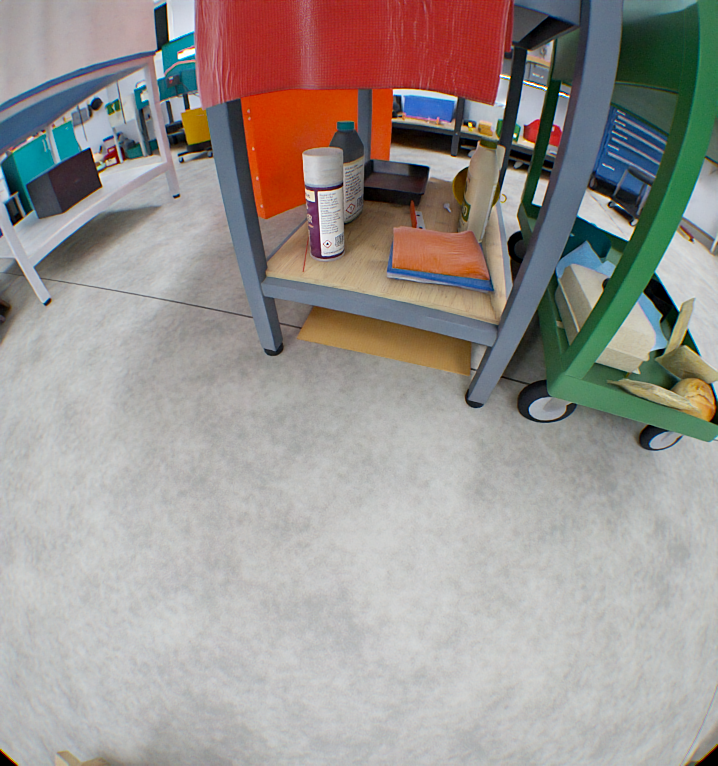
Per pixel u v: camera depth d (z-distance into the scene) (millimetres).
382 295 517
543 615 366
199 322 775
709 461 490
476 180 519
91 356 704
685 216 1732
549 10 128
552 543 445
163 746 182
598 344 353
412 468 547
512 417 609
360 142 555
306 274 540
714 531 368
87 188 1047
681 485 469
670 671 193
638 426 580
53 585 334
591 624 335
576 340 391
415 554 453
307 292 531
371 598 410
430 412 618
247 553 447
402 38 152
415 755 224
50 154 1737
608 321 322
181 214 1249
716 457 492
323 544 463
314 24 151
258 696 294
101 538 424
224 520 479
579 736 178
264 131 883
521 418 607
